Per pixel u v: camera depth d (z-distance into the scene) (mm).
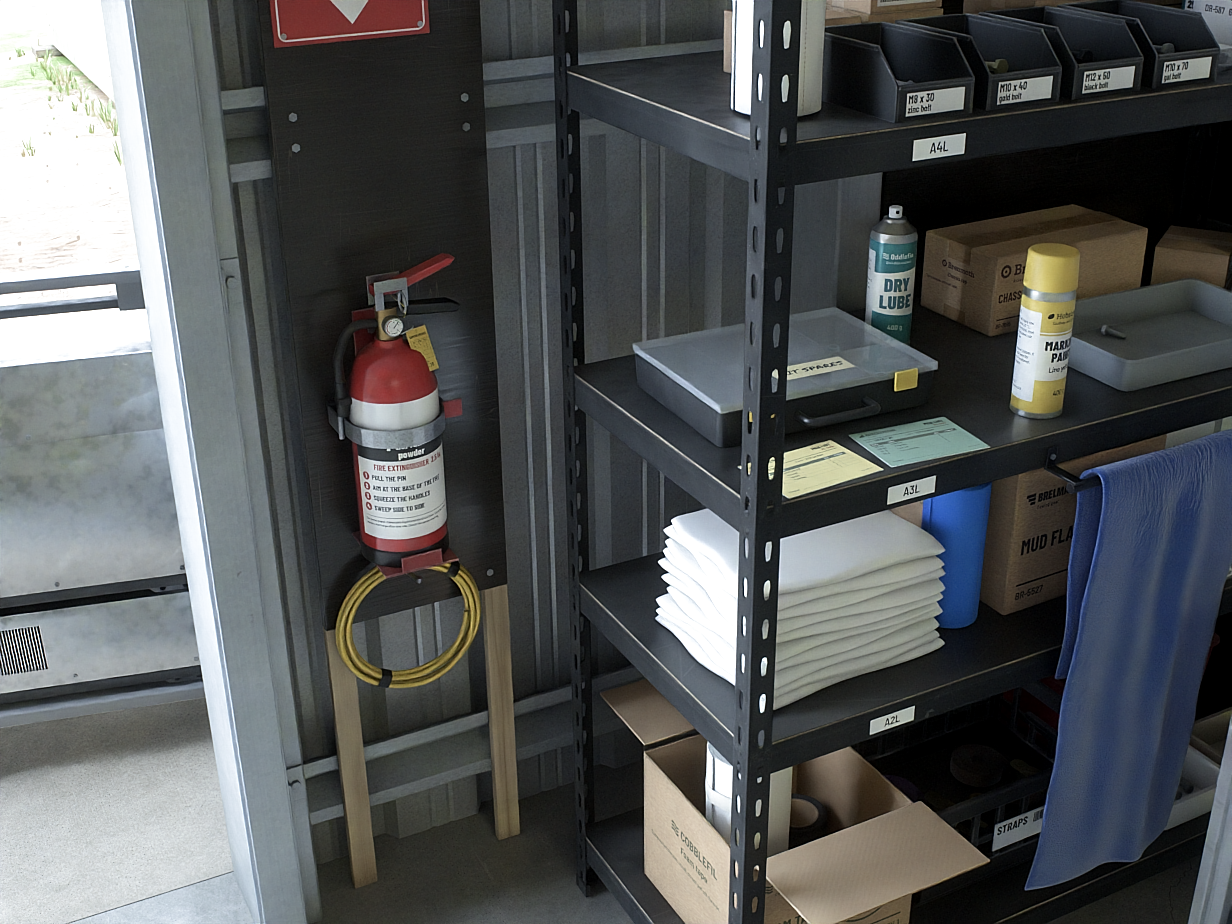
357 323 1980
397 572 2081
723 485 1723
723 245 2412
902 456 1780
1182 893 2411
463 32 1981
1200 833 2365
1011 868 2297
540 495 2430
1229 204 2541
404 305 1955
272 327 2109
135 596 2674
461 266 2111
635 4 2178
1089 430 1870
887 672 1955
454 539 2280
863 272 2271
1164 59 1715
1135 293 2178
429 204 2052
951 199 2409
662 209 2335
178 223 1811
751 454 1642
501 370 2308
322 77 1916
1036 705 2567
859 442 1818
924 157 1582
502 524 2310
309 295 2021
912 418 1886
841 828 2280
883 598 1894
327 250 2009
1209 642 2070
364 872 2445
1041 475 2004
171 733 2852
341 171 1976
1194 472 1897
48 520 2562
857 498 1727
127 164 1940
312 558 2278
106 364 2504
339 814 2399
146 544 2628
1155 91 1713
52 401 2494
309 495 2143
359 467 2051
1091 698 1981
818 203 2248
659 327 2417
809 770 2332
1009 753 2545
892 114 1570
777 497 1665
